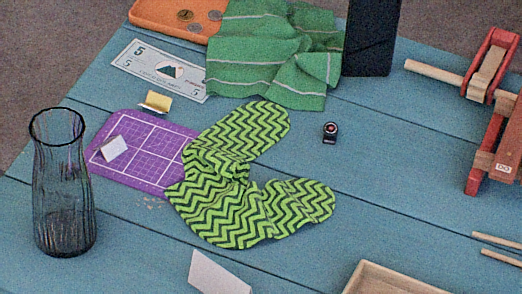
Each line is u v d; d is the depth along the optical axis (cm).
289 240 176.6
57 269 171.3
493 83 194.4
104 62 198.4
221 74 196.6
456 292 171.9
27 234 175.0
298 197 181.2
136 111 191.2
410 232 178.5
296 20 205.4
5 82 301.0
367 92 196.6
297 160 186.5
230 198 177.9
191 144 185.9
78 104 192.1
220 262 173.4
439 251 176.5
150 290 169.7
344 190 183.1
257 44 198.4
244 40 198.5
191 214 178.0
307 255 175.0
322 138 189.7
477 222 180.2
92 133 188.3
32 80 301.8
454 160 187.9
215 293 168.5
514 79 200.2
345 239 177.1
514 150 180.1
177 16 205.3
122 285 170.1
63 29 314.2
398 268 174.2
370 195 182.7
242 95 194.5
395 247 176.6
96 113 191.0
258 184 183.1
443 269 174.4
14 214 177.3
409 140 190.2
